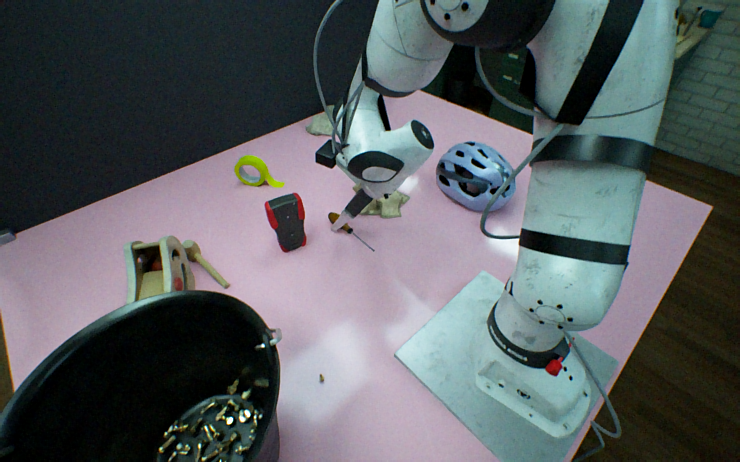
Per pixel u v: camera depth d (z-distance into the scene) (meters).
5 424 0.377
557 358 0.556
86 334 0.455
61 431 0.430
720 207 2.246
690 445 1.289
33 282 0.839
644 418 1.355
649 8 0.258
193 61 1.038
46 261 0.887
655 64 0.277
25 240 0.941
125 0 0.864
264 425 0.374
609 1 0.256
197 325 0.529
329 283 0.831
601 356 0.684
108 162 1.023
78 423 0.453
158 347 0.530
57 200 0.985
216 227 0.973
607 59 0.275
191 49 1.018
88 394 0.466
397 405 0.633
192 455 0.572
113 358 0.488
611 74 0.282
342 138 0.657
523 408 0.608
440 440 0.592
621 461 1.254
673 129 2.626
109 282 0.838
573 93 0.291
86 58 0.870
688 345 1.570
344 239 0.936
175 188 1.102
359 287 0.822
